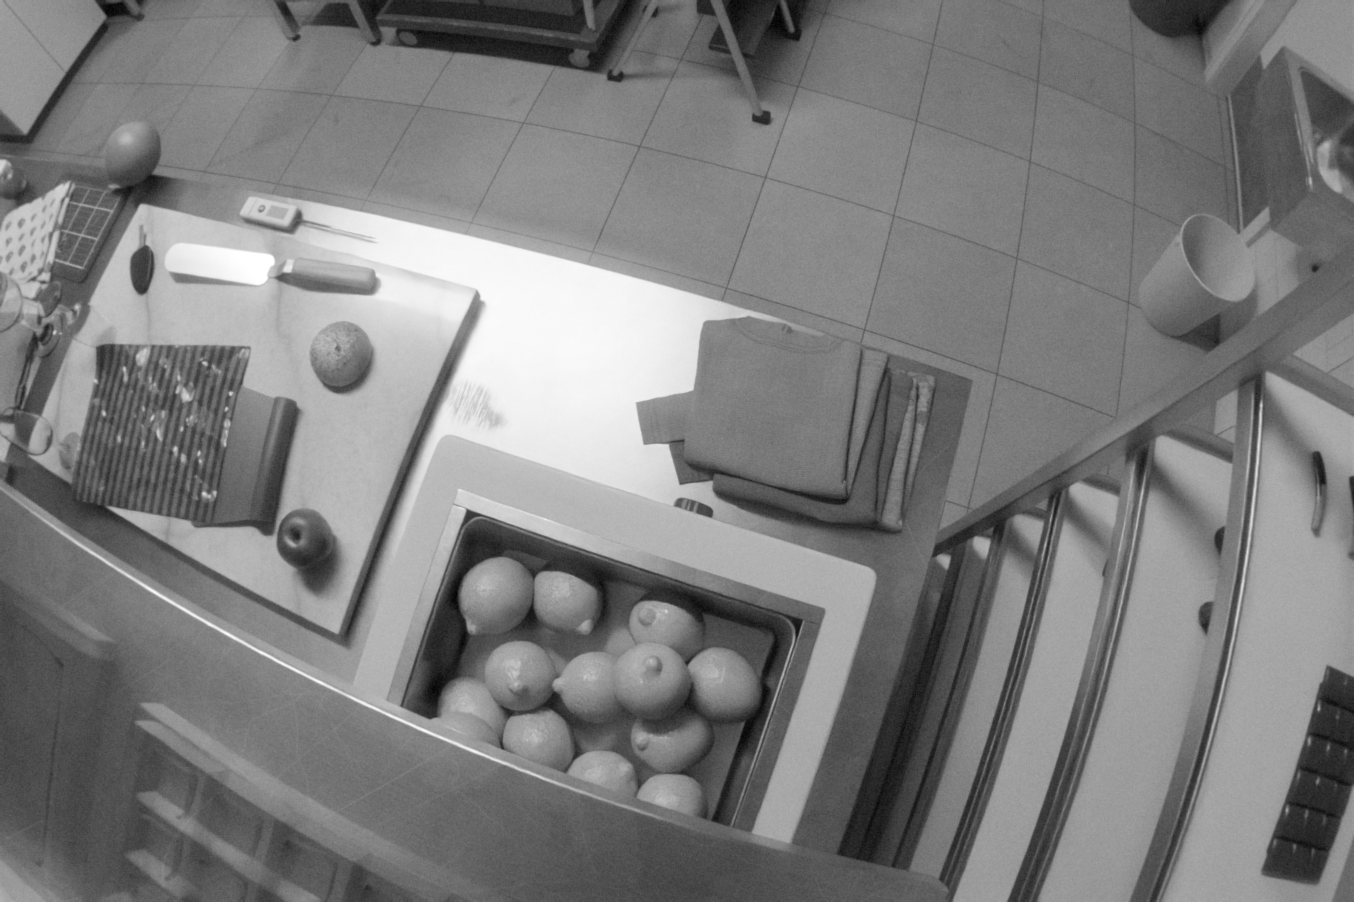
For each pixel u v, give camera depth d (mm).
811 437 800
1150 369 1795
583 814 318
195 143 2038
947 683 1158
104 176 960
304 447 815
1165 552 633
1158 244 1884
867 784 1301
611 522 678
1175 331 1781
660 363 855
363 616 794
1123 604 624
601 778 652
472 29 1906
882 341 1818
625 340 862
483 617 674
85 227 934
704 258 1875
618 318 868
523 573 703
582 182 1935
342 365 805
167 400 832
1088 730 584
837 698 639
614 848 314
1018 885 561
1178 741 590
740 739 724
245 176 1989
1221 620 422
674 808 639
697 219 1902
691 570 664
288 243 879
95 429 826
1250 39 1755
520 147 1969
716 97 1997
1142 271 1863
